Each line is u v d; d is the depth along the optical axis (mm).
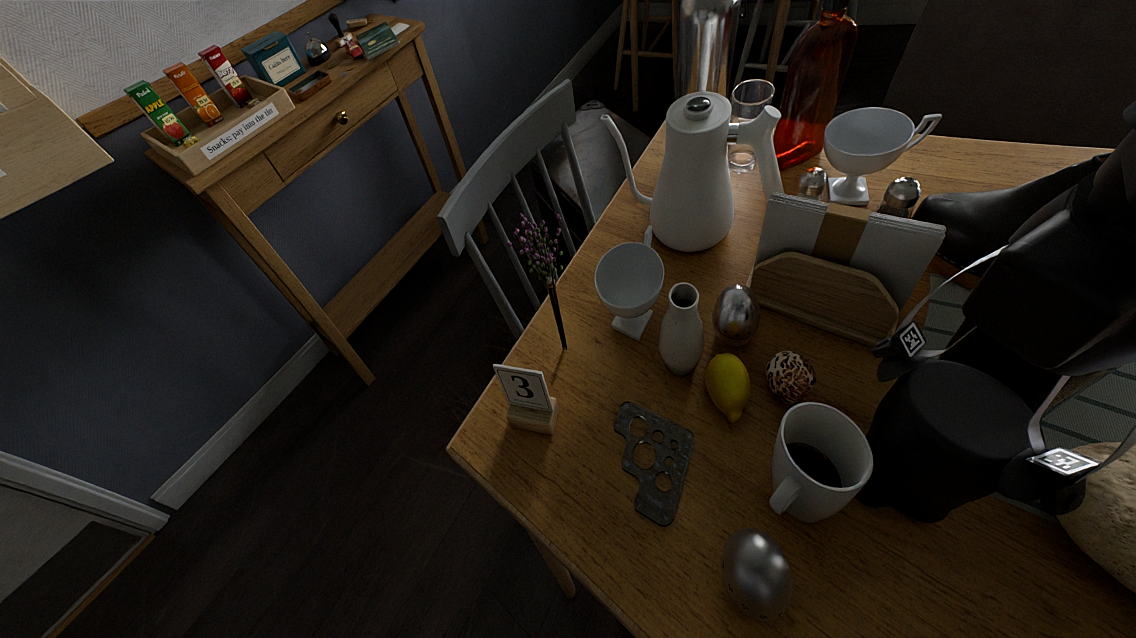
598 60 2823
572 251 996
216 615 1312
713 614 419
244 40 1337
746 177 754
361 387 1676
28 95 1012
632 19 2077
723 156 610
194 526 1496
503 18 2148
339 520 1384
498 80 2227
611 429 543
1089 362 257
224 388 1557
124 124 1203
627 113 2384
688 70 730
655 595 436
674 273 667
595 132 1688
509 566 1192
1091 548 386
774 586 366
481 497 1318
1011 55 991
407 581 1232
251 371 1612
